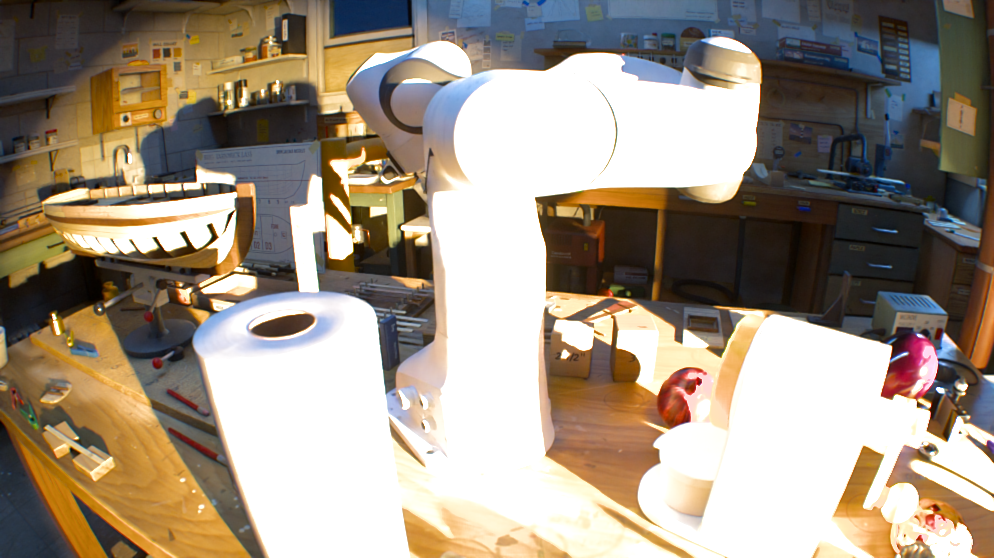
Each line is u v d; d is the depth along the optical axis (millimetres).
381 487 336
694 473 401
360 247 2744
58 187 1848
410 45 2815
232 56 3180
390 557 353
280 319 345
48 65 1878
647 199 2007
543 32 2524
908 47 1844
